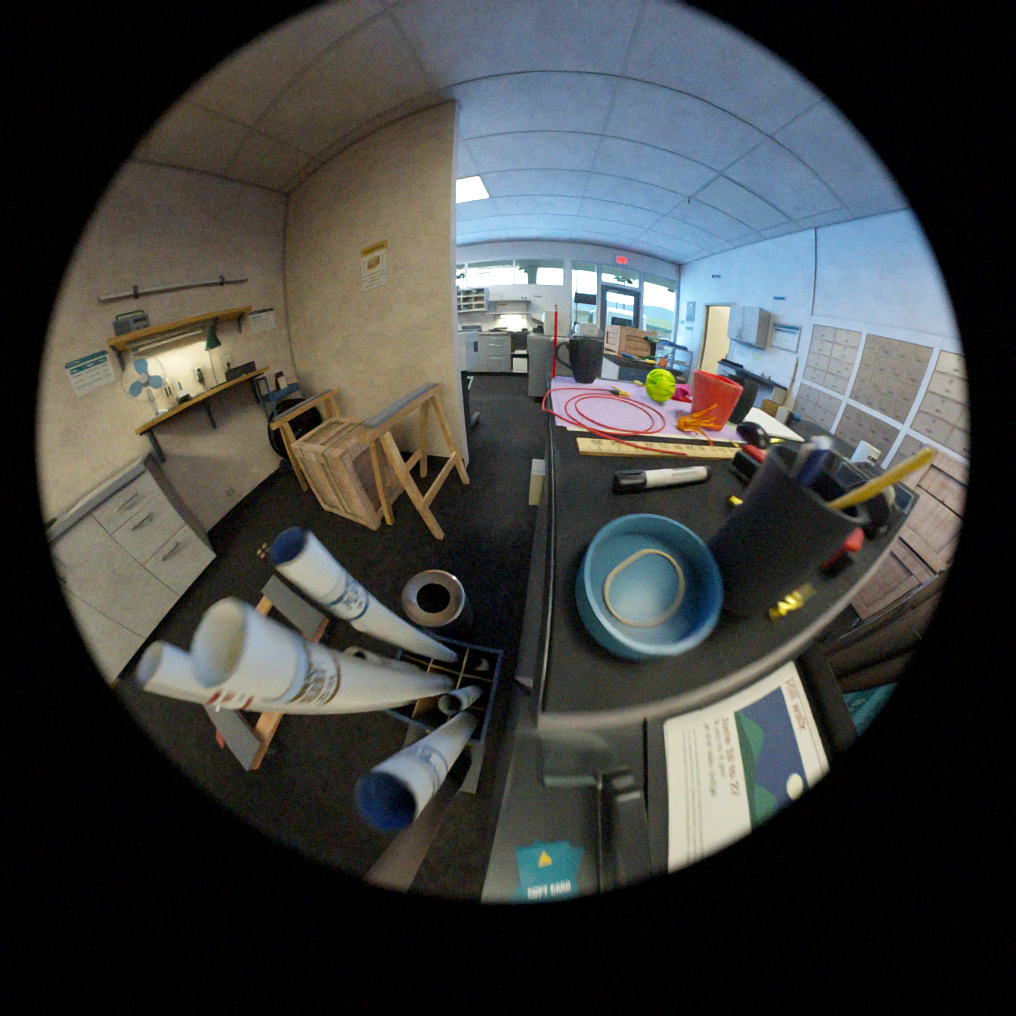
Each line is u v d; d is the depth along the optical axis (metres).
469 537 1.137
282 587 0.513
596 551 0.128
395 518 1.226
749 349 1.627
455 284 1.140
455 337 1.277
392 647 0.543
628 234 2.309
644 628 0.073
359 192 0.712
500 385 3.783
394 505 1.326
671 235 1.821
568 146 0.740
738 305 1.621
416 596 0.593
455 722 0.154
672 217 1.365
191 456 0.495
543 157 0.942
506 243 3.450
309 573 0.089
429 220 0.866
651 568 0.107
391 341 1.300
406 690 0.138
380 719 0.246
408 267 1.038
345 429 1.149
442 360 1.318
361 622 0.129
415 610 0.541
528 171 1.192
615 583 0.104
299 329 1.330
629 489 0.176
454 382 1.378
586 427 0.285
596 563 0.119
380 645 0.537
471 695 0.197
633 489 0.176
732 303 1.733
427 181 0.705
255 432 1.147
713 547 0.094
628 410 0.357
